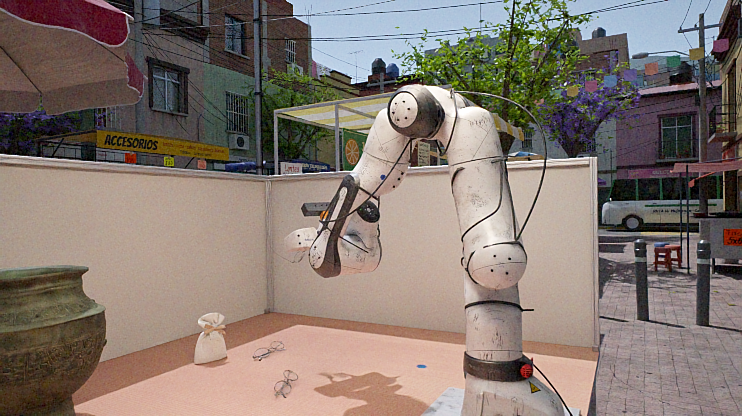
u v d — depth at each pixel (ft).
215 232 5.997
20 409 2.942
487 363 3.000
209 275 5.904
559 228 5.047
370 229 3.802
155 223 5.237
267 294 6.831
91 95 9.166
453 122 3.088
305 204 4.235
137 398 3.761
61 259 4.366
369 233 3.804
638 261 17.890
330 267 3.619
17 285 2.945
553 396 3.009
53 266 3.572
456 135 3.067
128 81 7.396
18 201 4.063
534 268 5.170
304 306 6.609
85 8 5.590
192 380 4.142
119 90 8.937
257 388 3.934
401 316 5.919
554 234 5.071
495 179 3.008
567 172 5.004
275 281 6.843
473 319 3.082
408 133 3.142
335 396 3.743
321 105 13.917
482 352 3.030
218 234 6.041
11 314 2.900
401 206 5.902
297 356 4.774
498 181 3.015
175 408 3.560
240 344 5.230
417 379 4.087
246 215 6.488
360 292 6.189
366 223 3.773
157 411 3.511
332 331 5.727
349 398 3.699
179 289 5.508
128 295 4.946
